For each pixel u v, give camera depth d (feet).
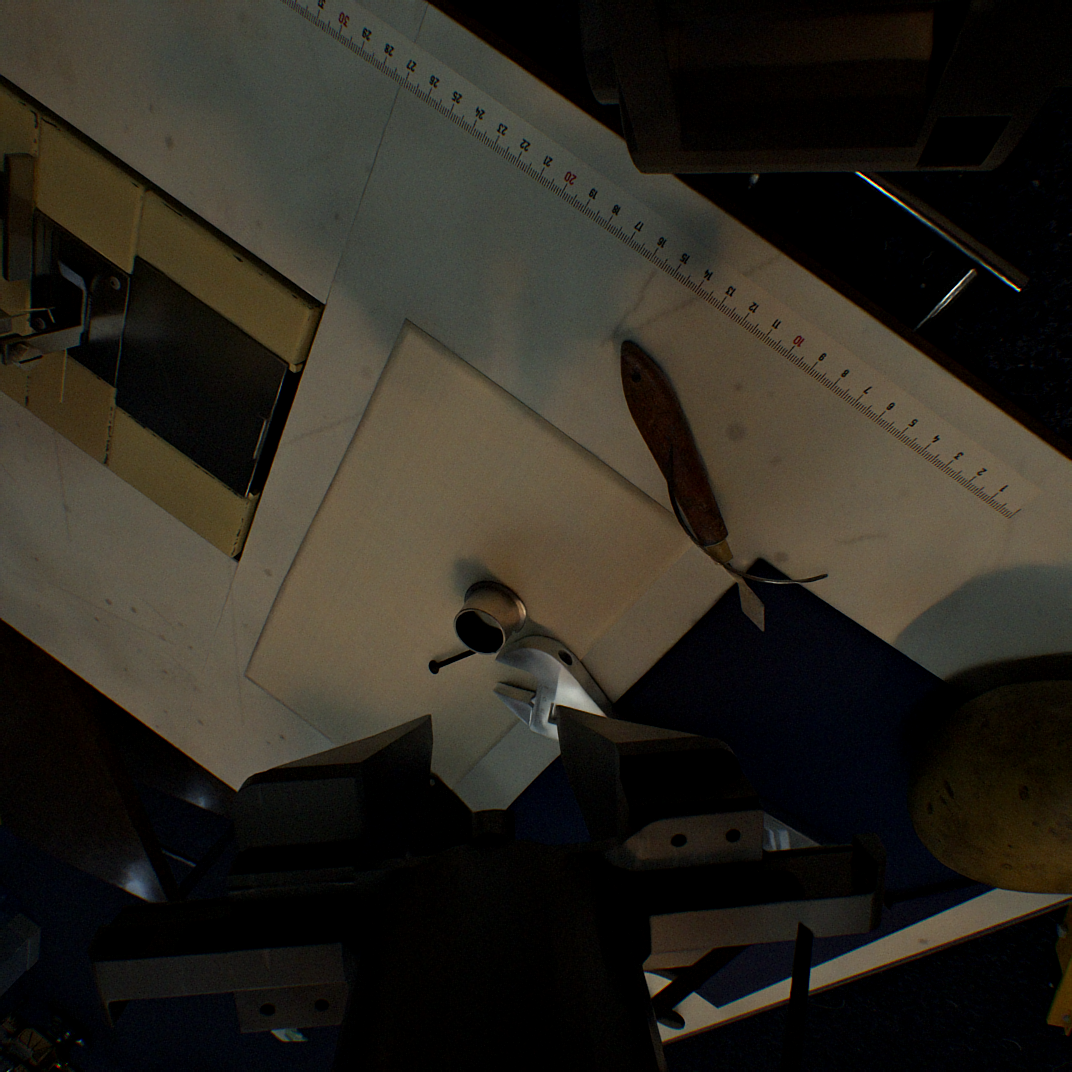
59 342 1.118
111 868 5.766
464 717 1.308
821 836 1.115
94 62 0.918
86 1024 16.055
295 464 1.148
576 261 0.820
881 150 0.356
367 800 0.526
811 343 0.769
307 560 1.250
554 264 0.831
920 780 0.843
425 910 0.384
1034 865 0.727
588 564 1.028
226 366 1.081
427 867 0.420
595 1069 0.294
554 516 1.008
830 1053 5.822
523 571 1.081
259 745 1.642
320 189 0.892
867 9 0.296
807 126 0.348
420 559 1.148
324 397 1.057
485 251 0.854
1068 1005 4.134
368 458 1.081
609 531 0.986
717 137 0.369
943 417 0.758
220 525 1.275
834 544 0.876
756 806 0.474
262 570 1.315
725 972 1.407
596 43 0.376
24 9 0.916
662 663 1.067
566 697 1.125
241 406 1.111
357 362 1.003
